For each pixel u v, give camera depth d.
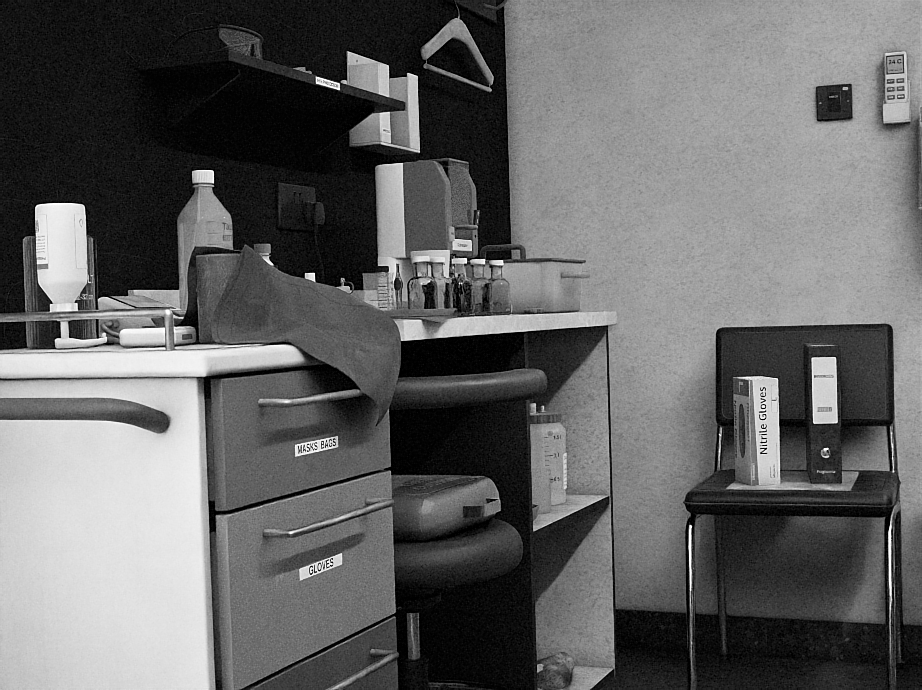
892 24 3.397
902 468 3.429
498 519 2.574
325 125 2.753
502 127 3.759
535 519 2.718
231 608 1.516
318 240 2.787
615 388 3.707
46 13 2.026
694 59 3.591
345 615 1.764
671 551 3.664
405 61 3.187
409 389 2.059
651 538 3.684
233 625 1.519
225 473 1.511
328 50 2.839
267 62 2.279
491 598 2.585
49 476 1.580
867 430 3.458
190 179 2.368
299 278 1.853
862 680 3.308
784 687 3.273
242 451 1.543
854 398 3.356
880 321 3.436
